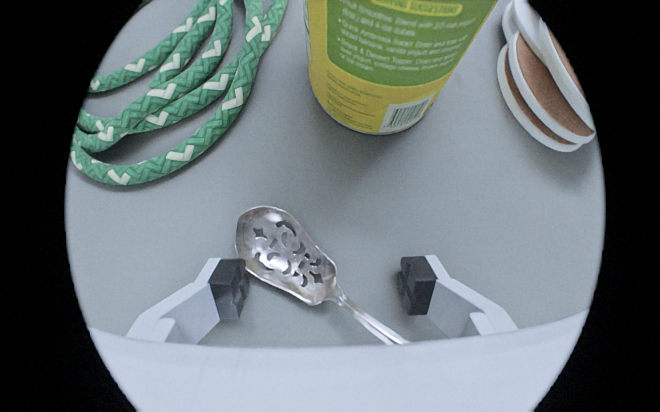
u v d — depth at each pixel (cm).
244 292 10.0
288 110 12.7
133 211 11.4
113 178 10.8
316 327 10.8
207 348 5.3
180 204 11.6
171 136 12.2
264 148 12.2
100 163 11.0
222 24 12.4
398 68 8.0
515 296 11.2
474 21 6.5
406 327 10.9
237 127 12.4
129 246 11.1
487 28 14.3
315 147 12.3
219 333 10.6
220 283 8.4
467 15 6.1
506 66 13.1
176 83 11.3
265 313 10.8
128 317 10.5
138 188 11.7
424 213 11.9
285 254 11.2
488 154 12.6
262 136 12.4
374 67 8.2
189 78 11.7
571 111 11.4
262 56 13.3
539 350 5.0
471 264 11.5
